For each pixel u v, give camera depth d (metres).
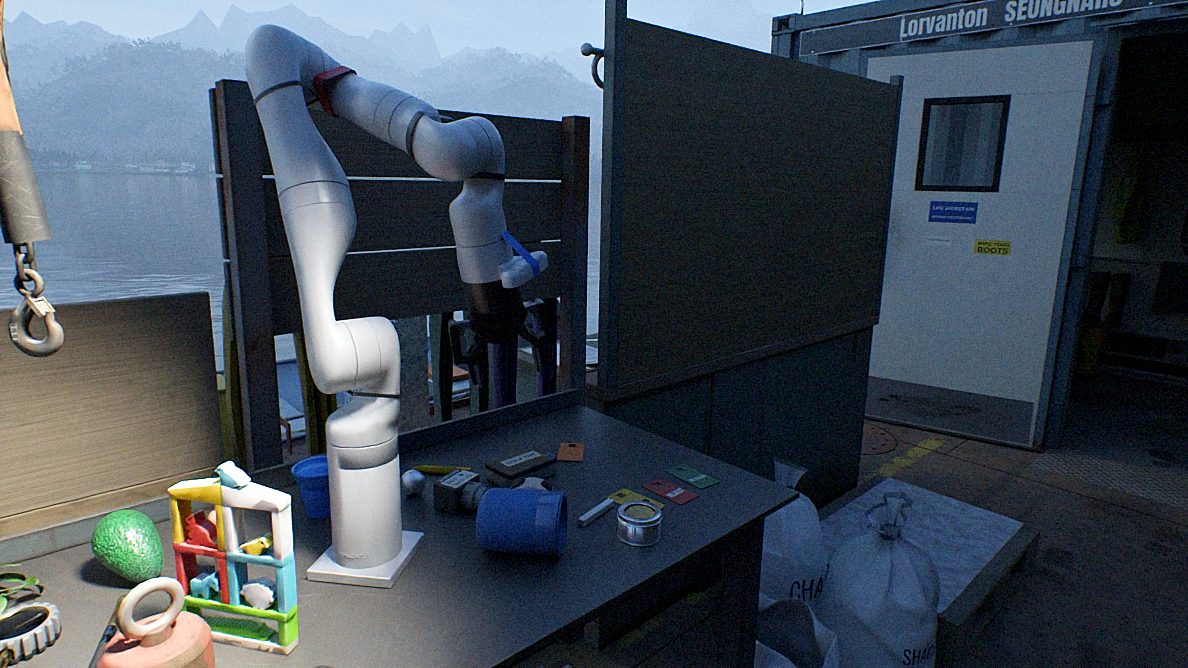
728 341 2.068
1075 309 3.289
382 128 0.838
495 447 1.316
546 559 0.931
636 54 1.621
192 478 1.097
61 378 0.960
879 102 2.501
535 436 1.376
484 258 0.844
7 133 0.589
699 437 2.065
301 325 1.230
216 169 1.109
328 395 1.350
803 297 2.338
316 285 0.825
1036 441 3.383
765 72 1.988
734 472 1.221
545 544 0.901
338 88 0.920
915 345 3.628
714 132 1.868
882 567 1.679
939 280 3.516
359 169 1.259
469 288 0.866
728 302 2.037
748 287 2.098
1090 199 3.195
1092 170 3.176
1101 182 3.184
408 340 3.044
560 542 0.945
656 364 1.849
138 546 0.846
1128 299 4.996
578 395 1.570
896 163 3.548
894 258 3.622
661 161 1.739
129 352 1.011
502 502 0.922
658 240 1.777
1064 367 3.350
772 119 2.048
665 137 1.735
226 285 1.145
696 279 1.913
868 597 1.668
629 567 0.915
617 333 1.718
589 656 1.529
